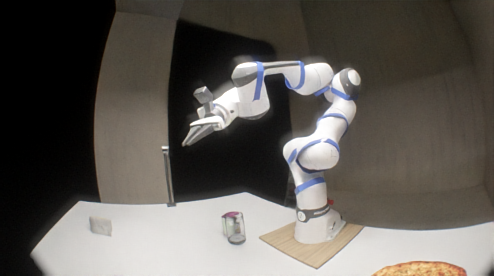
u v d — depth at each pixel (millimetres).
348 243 432
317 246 450
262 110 588
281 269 361
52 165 458
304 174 592
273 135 2975
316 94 728
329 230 505
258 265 389
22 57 208
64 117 715
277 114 3126
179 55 2317
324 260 363
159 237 490
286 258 418
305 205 529
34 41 287
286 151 656
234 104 588
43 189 289
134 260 292
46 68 449
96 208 541
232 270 359
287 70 628
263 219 753
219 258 420
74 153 831
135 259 299
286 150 658
